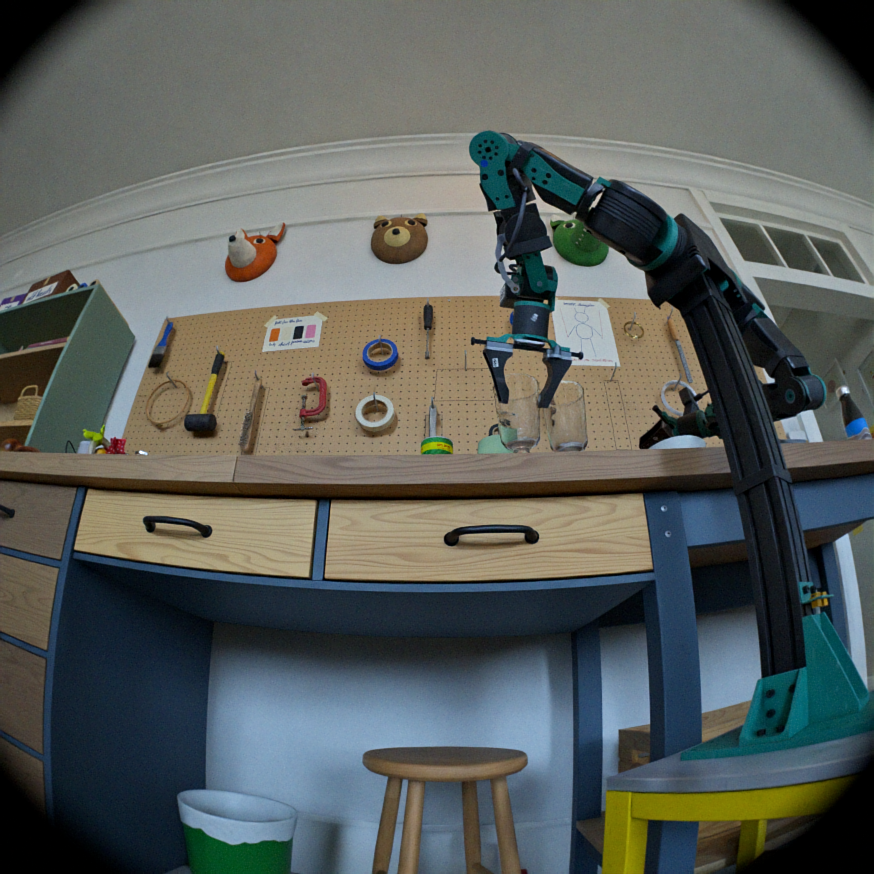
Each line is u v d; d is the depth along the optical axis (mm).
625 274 1836
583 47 1706
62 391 1346
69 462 717
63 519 703
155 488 723
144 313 1901
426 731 1078
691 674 549
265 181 2295
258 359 1675
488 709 1100
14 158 1875
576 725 981
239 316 1794
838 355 2347
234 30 1594
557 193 638
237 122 2061
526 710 1091
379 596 676
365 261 1934
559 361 751
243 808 795
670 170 2178
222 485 696
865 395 2074
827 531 998
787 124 1797
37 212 2292
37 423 1215
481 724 1080
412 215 2068
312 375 1522
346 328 1719
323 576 662
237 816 779
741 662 1078
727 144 2026
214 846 583
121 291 2006
